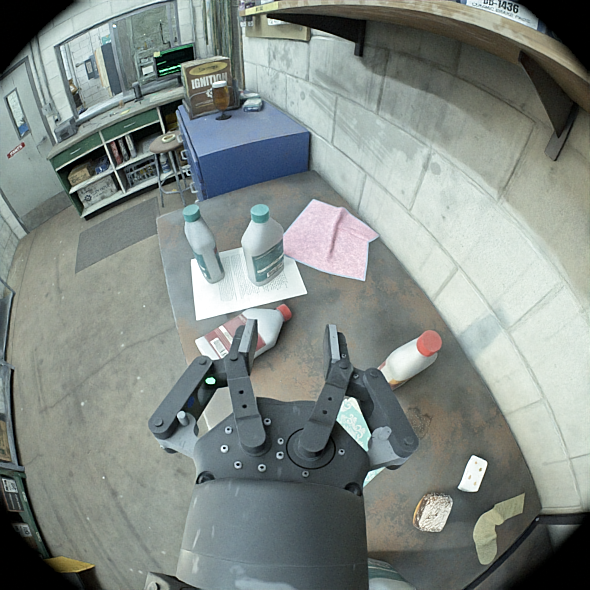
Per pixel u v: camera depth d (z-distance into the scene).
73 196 1.904
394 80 0.479
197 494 0.077
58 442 1.072
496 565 0.269
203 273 0.700
